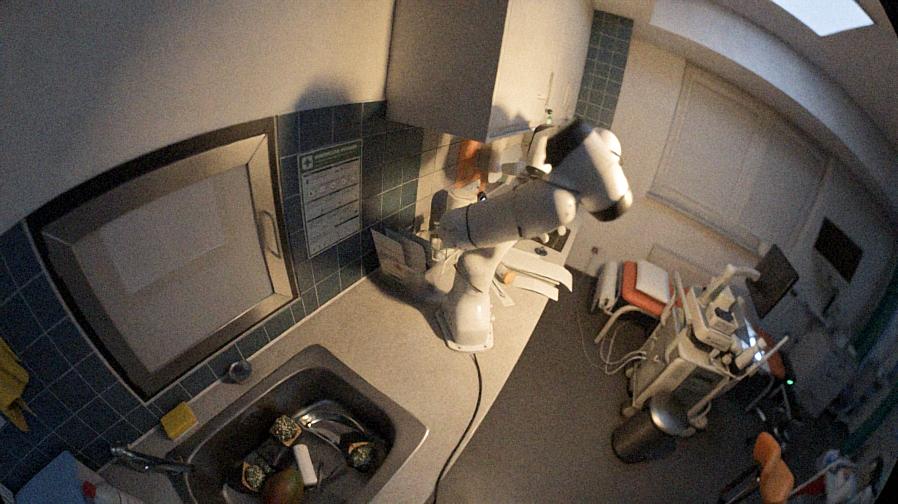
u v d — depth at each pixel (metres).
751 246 1.608
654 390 1.266
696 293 1.249
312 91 0.572
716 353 1.006
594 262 2.602
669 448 1.229
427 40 0.632
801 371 1.131
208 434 0.465
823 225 0.925
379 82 0.730
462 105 0.669
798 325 1.323
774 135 1.173
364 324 0.871
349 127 0.709
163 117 0.315
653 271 1.821
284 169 0.596
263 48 0.419
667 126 1.744
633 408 1.411
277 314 0.737
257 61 0.424
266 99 0.485
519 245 1.368
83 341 0.242
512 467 1.239
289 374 0.676
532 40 0.675
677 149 1.823
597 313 2.320
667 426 0.997
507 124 0.757
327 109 0.624
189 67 0.314
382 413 0.650
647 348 1.567
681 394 1.186
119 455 0.246
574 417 1.500
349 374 0.715
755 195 1.479
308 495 0.544
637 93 1.778
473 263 0.801
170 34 0.250
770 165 1.292
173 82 0.302
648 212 2.122
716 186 1.709
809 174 1.013
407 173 1.019
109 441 0.271
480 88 0.625
